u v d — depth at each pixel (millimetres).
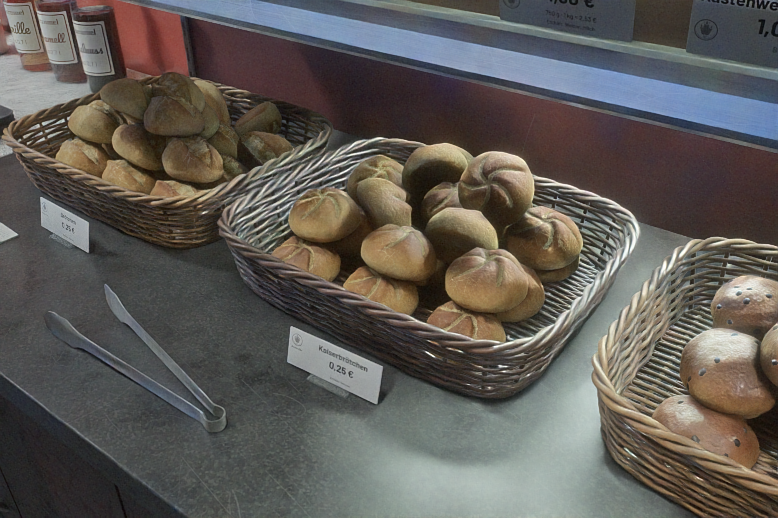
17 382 730
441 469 635
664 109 501
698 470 555
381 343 740
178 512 599
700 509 591
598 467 636
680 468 573
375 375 690
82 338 754
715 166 917
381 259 763
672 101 496
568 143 1028
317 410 696
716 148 906
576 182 1049
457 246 793
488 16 482
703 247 798
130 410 696
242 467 637
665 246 949
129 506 716
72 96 1428
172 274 895
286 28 684
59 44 1444
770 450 643
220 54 1399
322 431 673
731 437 596
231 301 847
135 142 1006
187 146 966
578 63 521
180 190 964
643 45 427
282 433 671
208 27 1385
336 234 834
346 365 707
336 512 597
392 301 770
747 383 592
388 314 684
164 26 1456
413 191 910
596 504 603
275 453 650
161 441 663
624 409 577
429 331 665
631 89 510
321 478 627
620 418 591
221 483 622
